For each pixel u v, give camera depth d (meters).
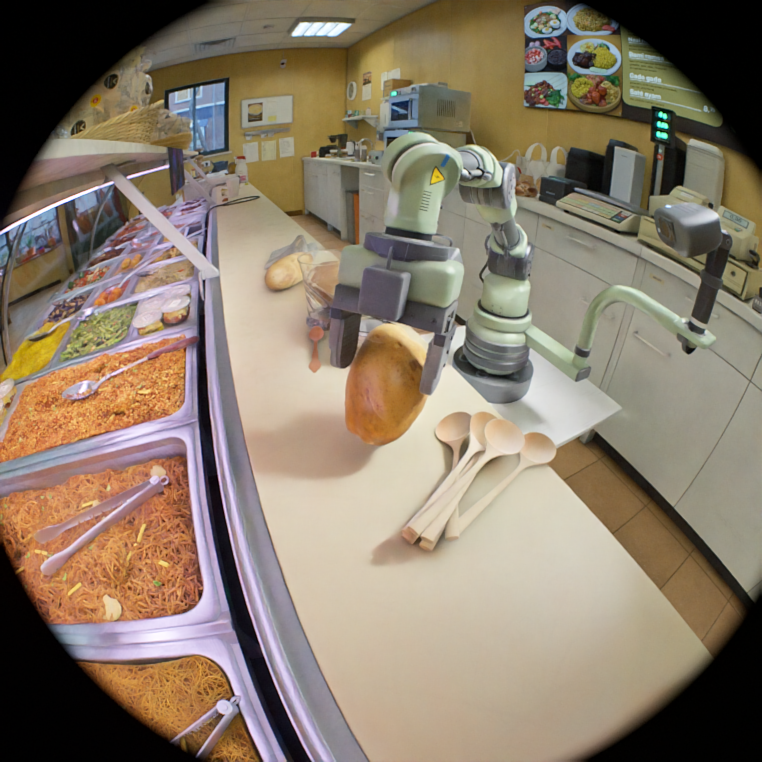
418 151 0.248
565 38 1.323
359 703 0.194
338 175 3.595
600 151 1.587
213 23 2.017
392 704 0.195
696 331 0.364
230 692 0.238
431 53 2.484
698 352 0.944
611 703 0.170
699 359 0.945
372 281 0.277
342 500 0.351
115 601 0.309
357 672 0.216
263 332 0.606
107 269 1.310
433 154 0.248
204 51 2.844
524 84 1.807
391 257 0.276
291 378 0.505
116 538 0.375
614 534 1.164
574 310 1.451
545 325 1.637
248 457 0.391
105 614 0.291
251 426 0.427
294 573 0.284
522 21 1.514
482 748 0.159
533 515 0.336
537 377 0.846
